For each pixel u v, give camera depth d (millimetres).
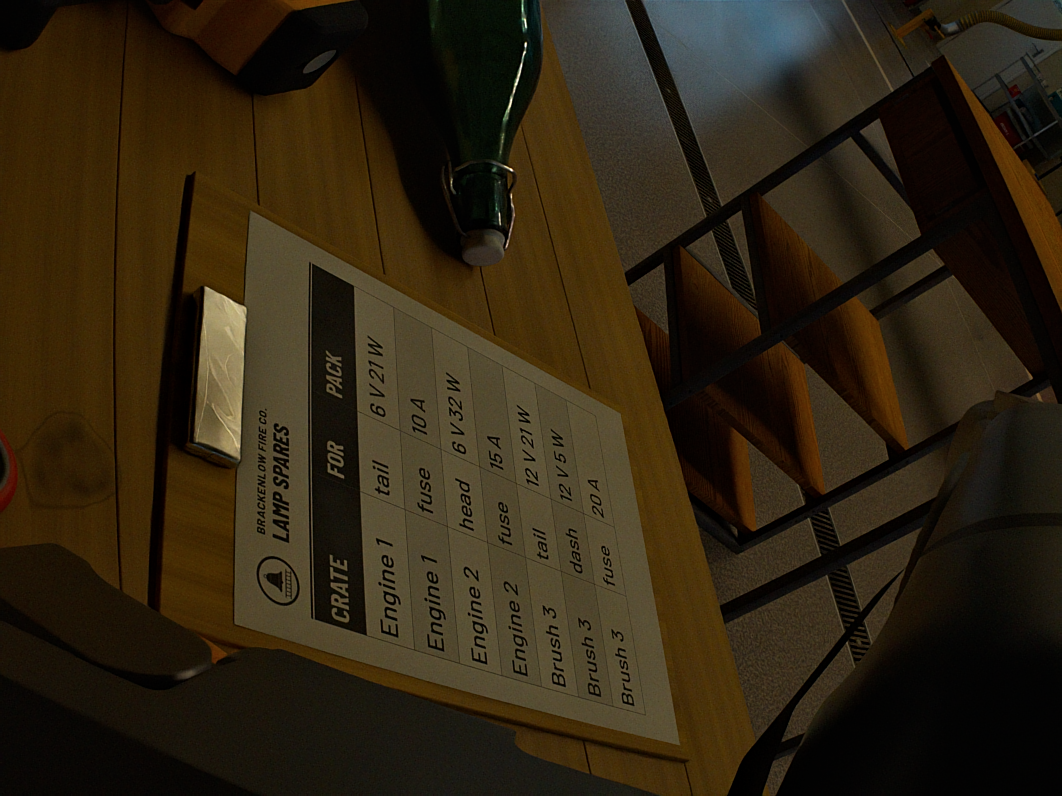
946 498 88
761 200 2471
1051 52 11426
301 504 469
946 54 12383
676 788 573
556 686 535
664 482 716
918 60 10260
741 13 5426
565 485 623
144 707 70
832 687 2711
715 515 2670
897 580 3365
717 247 3520
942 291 5795
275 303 516
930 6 12302
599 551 617
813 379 3610
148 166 499
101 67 504
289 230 549
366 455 514
